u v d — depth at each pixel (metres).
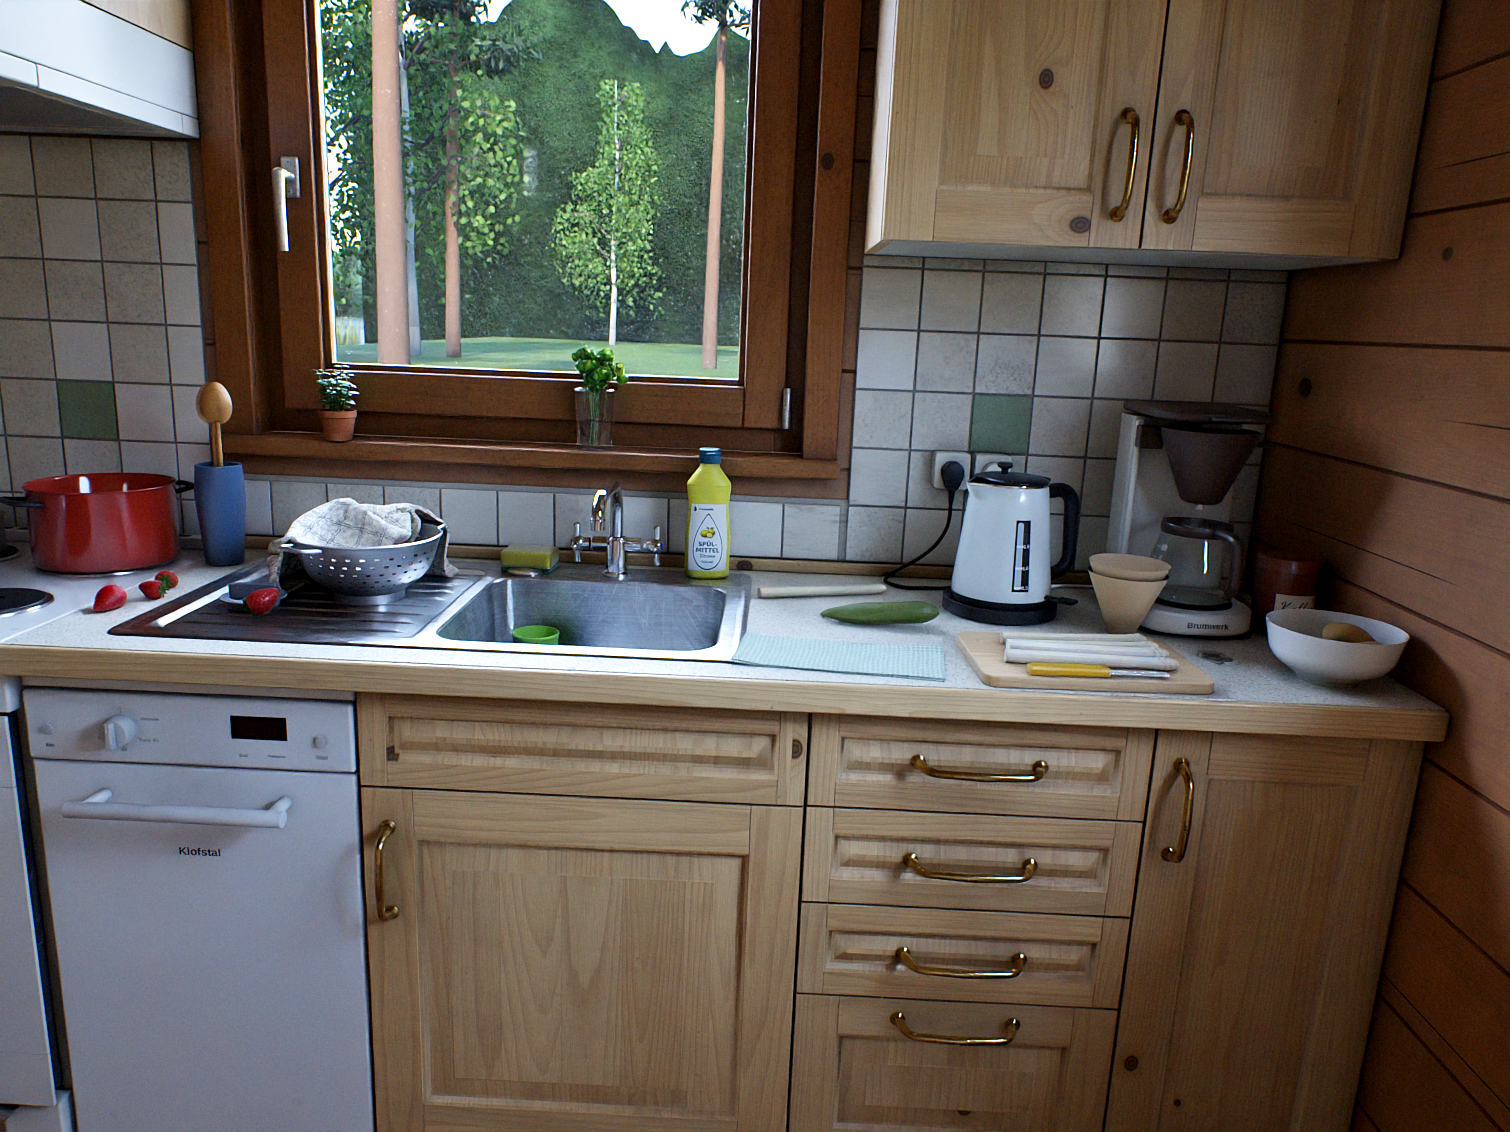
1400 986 1.399
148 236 1.818
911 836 1.409
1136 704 1.323
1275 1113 1.494
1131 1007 1.458
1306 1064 1.474
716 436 1.927
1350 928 1.423
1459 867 1.292
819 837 1.413
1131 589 1.527
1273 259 1.550
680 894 1.438
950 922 1.436
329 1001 1.492
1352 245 1.464
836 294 1.803
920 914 1.435
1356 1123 1.485
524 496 1.903
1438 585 1.356
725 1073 1.506
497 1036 1.496
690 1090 1.508
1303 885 1.412
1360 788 1.379
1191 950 1.444
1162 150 1.443
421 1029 1.496
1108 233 1.469
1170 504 1.712
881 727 1.376
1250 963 1.440
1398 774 1.372
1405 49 1.407
